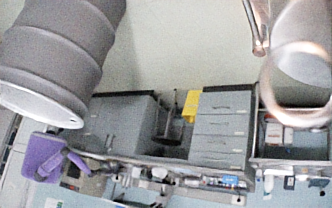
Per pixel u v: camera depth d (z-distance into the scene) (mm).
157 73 2362
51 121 1502
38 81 998
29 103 1236
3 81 937
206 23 1571
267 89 71
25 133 3410
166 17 1604
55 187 2962
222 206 2275
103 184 2982
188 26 1640
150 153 2631
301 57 208
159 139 2481
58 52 1079
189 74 2245
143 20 1683
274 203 2040
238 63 1903
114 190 3006
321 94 1991
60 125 1482
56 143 2046
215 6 1411
